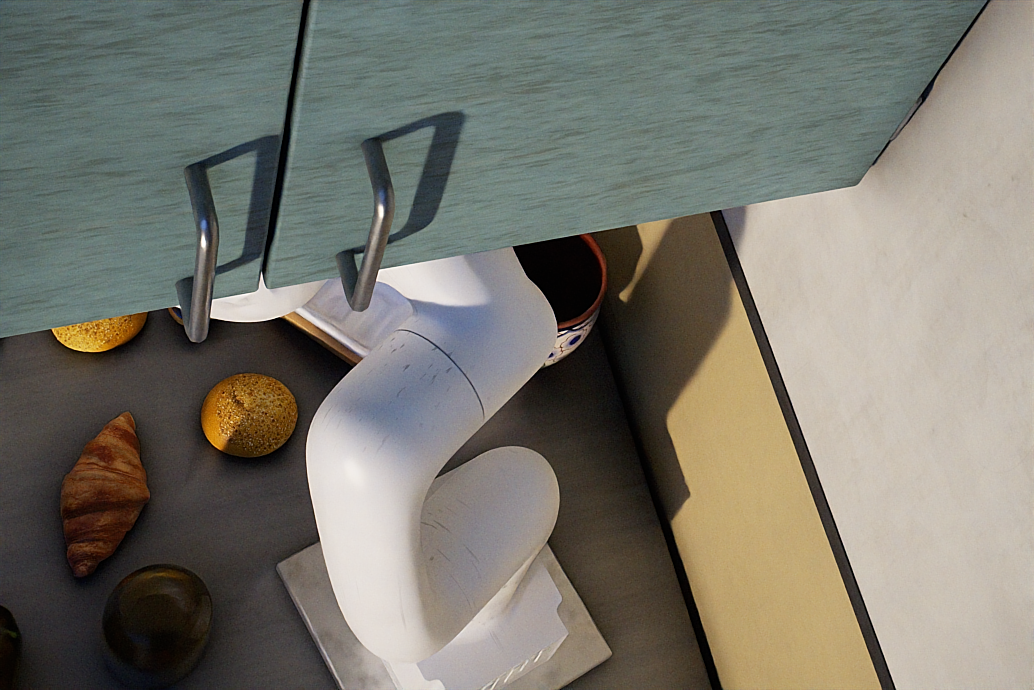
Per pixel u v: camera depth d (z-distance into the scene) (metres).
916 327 1.110
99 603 1.398
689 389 1.479
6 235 0.833
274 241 0.928
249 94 0.795
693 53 0.898
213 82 0.777
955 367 1.073
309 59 0.786
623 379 1.627
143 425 1.478
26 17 0.696
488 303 1.067
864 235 1.156
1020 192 0.981
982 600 1.084
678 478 1.531
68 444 1.453
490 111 0.880
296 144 0.846
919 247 1.092
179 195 0.852
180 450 1.475
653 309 1.530
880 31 0.946
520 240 1.026
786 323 1.287
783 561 1.349
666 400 1.532
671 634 1.512
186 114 0.792
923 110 1.064
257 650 1.412
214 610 1.418
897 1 0.922
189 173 0.829
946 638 1.133
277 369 1.534
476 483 1.226
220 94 0.787
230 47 0.758
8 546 1.401
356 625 1.159
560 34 0.838
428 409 1.040
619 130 0.945
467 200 0.958
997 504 1.051
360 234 0.951
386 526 1.052
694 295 1.439
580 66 0.871
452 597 1.182
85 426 1.464
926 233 1.082
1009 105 0.978
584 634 1.478
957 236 1.049
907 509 1.156
